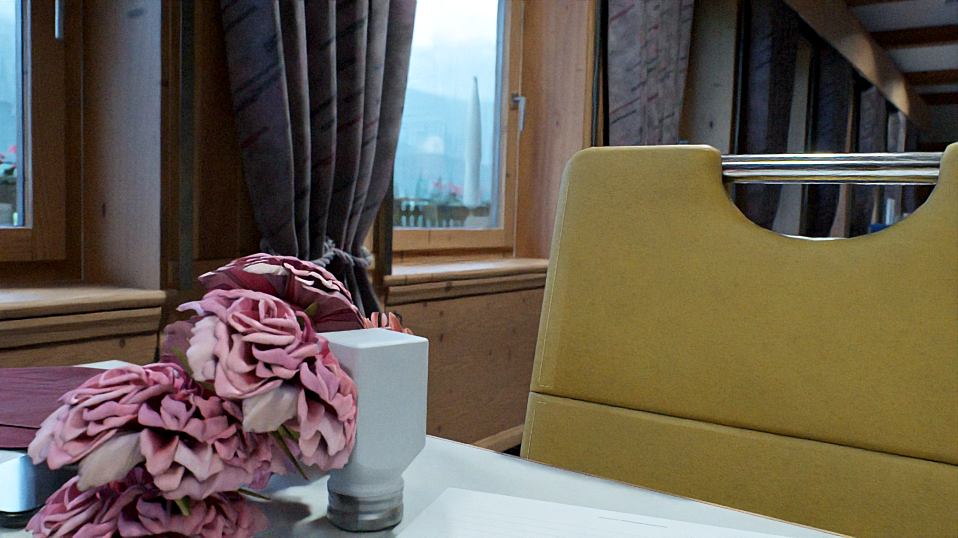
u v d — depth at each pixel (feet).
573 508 1.369
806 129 20.148
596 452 1.899
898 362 1.578
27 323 4.592
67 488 1.117
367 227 6.282
